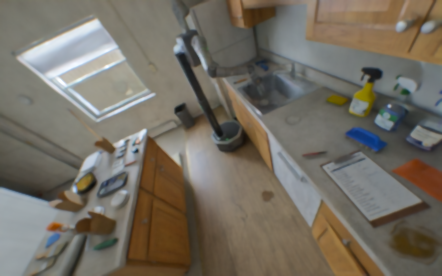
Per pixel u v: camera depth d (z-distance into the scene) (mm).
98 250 867
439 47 384
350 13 541
